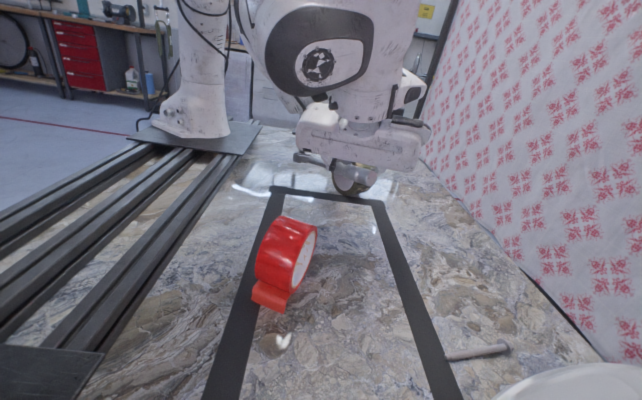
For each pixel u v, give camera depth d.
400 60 0.313
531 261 0.509
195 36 0.643
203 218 0.517
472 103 0.762
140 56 3.173
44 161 2.021
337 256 0.478
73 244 0.359
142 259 0.354
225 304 0.361
